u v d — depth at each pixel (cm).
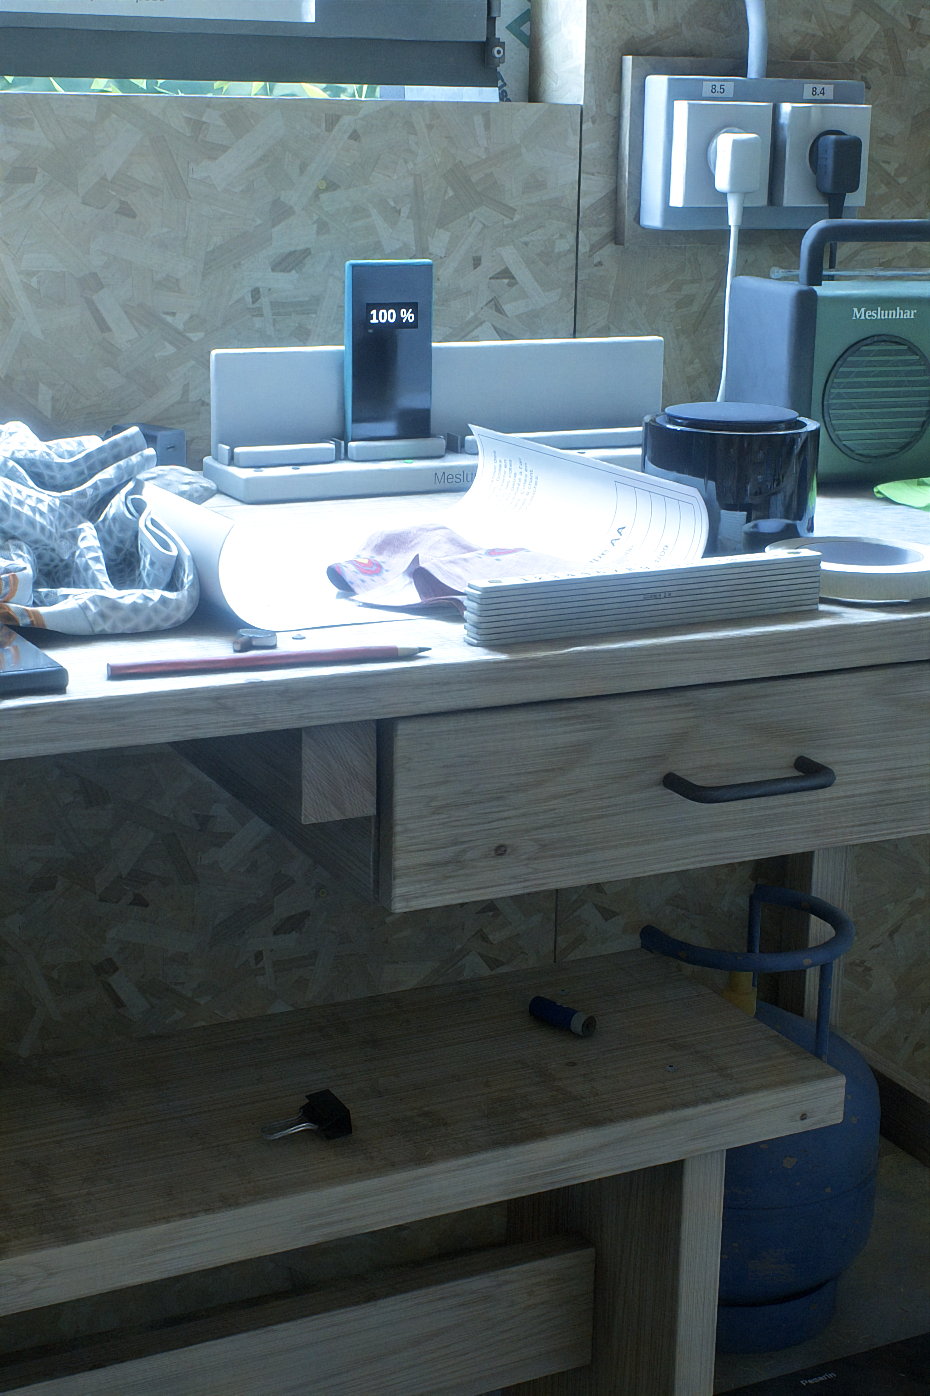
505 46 194.0
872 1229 216.4
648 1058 146.6
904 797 137.4
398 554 141.2
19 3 173.6
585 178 189.4
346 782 121.6
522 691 122.7
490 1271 149.5
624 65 187.7
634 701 127.1
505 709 123.5
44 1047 186.8
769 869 215.8
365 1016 152.4
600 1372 154.4
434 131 182.4
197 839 188.4
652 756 128.5
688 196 185.6
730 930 215.5
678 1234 143.2
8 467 133.4
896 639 133.2
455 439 176.5
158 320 176.1
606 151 189.7
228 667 117.4
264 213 177.8
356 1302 145.3
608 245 191.9
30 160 168.7
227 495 168.9
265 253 178.6
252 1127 135.7
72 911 184.9
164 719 113.8
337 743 120.7
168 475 160.4
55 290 171.9
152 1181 128.7
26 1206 125.5
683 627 129.4
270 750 124.3
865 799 136.1
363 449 171.2
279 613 130.3
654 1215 145.7
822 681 132.6
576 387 182.0
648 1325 147.9
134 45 180.1
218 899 190.6
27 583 122.9
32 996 185.2
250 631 123.6
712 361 199.3
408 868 123.2
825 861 208.7
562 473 153.1
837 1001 213.4
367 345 171.3
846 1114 190.1
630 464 178.7
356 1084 141.9
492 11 191.0
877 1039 227.1
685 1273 143.8
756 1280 189.6
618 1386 152.4
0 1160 130.8
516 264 188.5
